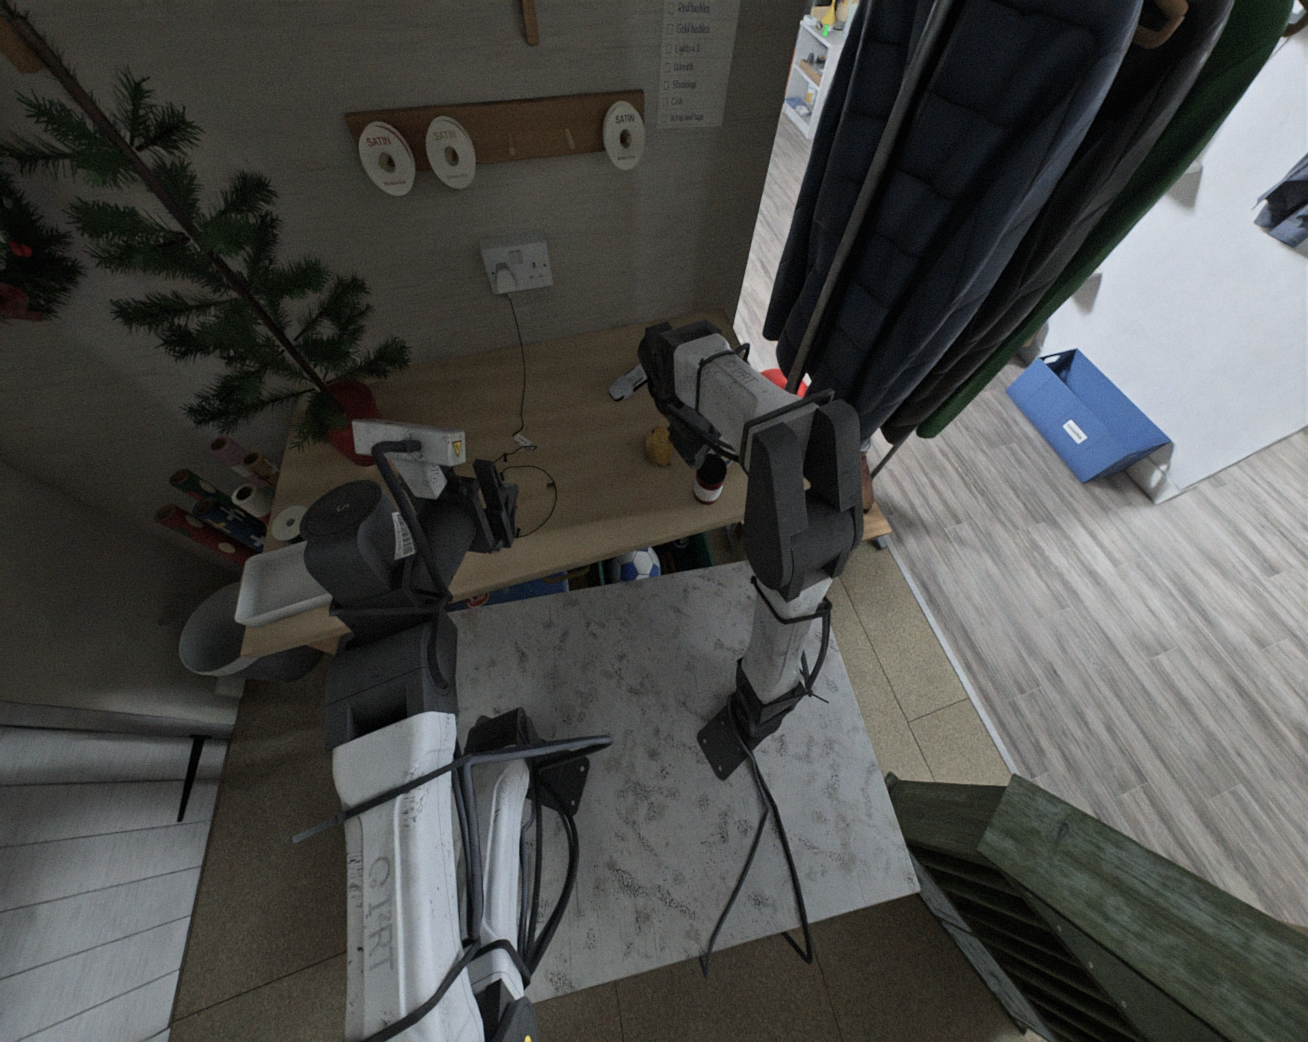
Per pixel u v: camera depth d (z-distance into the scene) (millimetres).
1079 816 755
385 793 237
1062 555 1655
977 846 840
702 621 680
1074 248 573
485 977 279
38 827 828
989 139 493
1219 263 1504
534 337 1015
